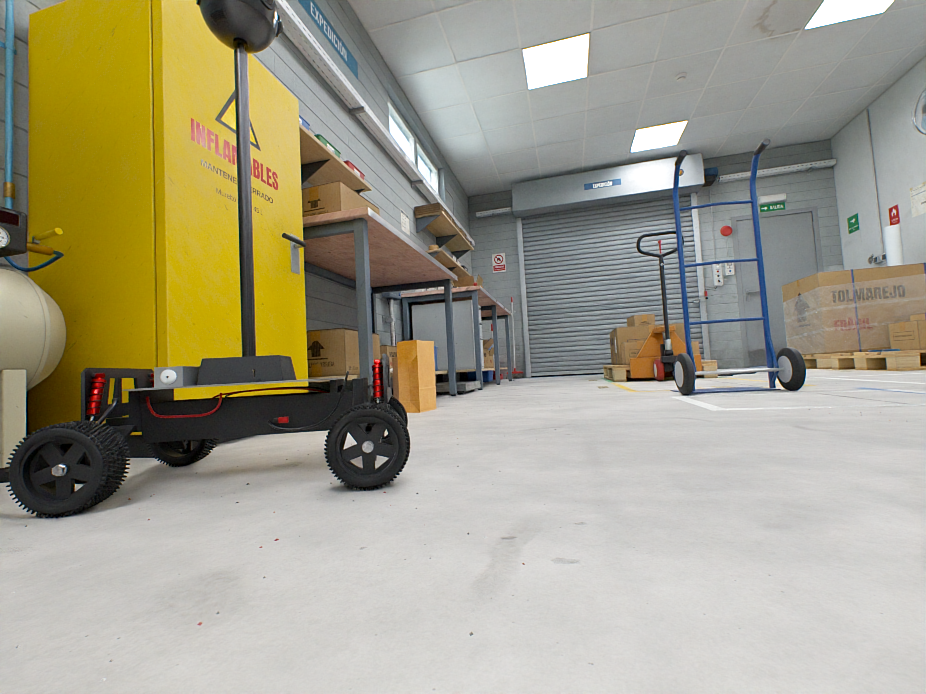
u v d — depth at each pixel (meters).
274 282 1.441
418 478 0.715
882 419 1.054
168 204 1.070
